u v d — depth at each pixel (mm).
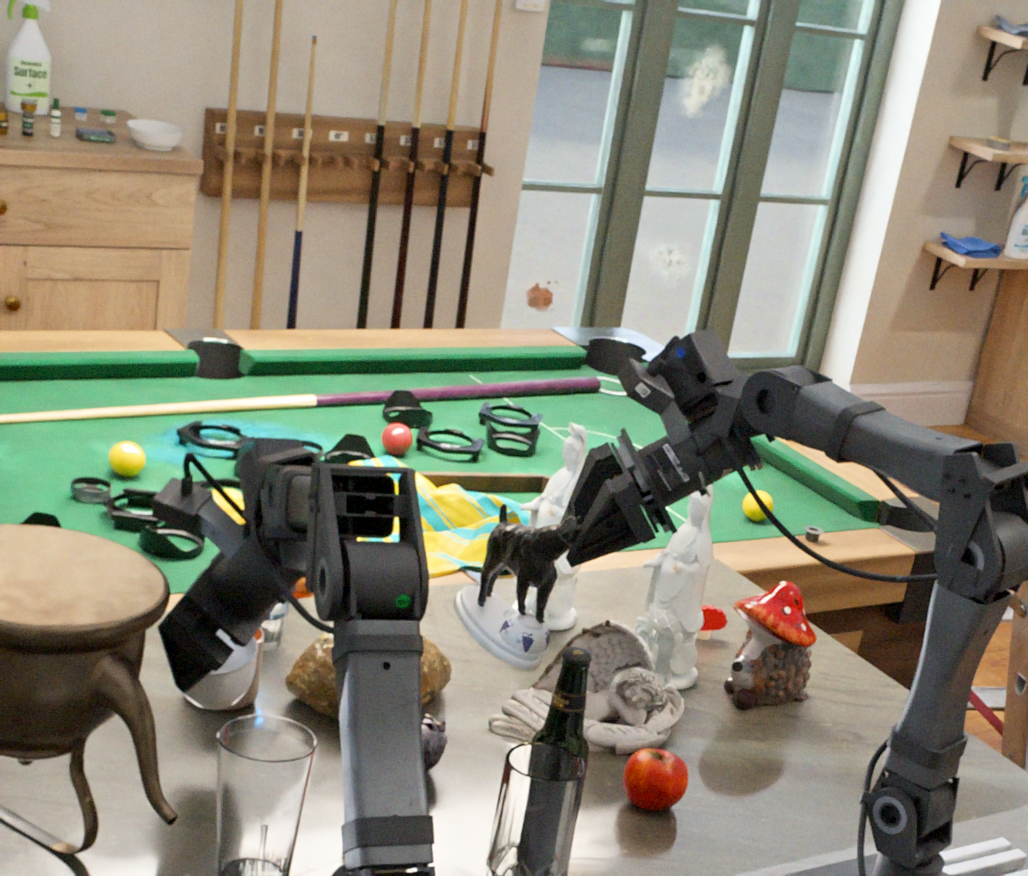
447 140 4932
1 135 4026
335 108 4799
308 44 4678
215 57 4552
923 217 6225
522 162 5205
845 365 6375
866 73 6019
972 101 6116
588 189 5589
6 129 4033
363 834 1462
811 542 3013
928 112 6023
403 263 5001
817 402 1746
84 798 1718
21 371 3021
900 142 6044
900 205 6137
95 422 2947
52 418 2908
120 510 2624
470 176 5061
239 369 3288
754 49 5712
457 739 2102
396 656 1499
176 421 3022
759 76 5746
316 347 3369
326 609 1495
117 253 4194
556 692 1822
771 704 2343
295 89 4711
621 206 5658
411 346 3487
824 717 2345
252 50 4599
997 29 5973
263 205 4697
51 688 1626
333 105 4792
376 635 1489
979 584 1683
